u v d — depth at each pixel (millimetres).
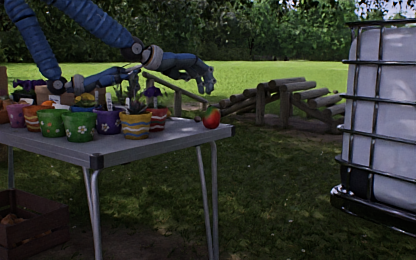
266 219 2486
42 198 2233
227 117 6603
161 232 2284
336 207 2629
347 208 2686
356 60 2428
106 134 1435
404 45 2223
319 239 2223
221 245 2137
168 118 1763
